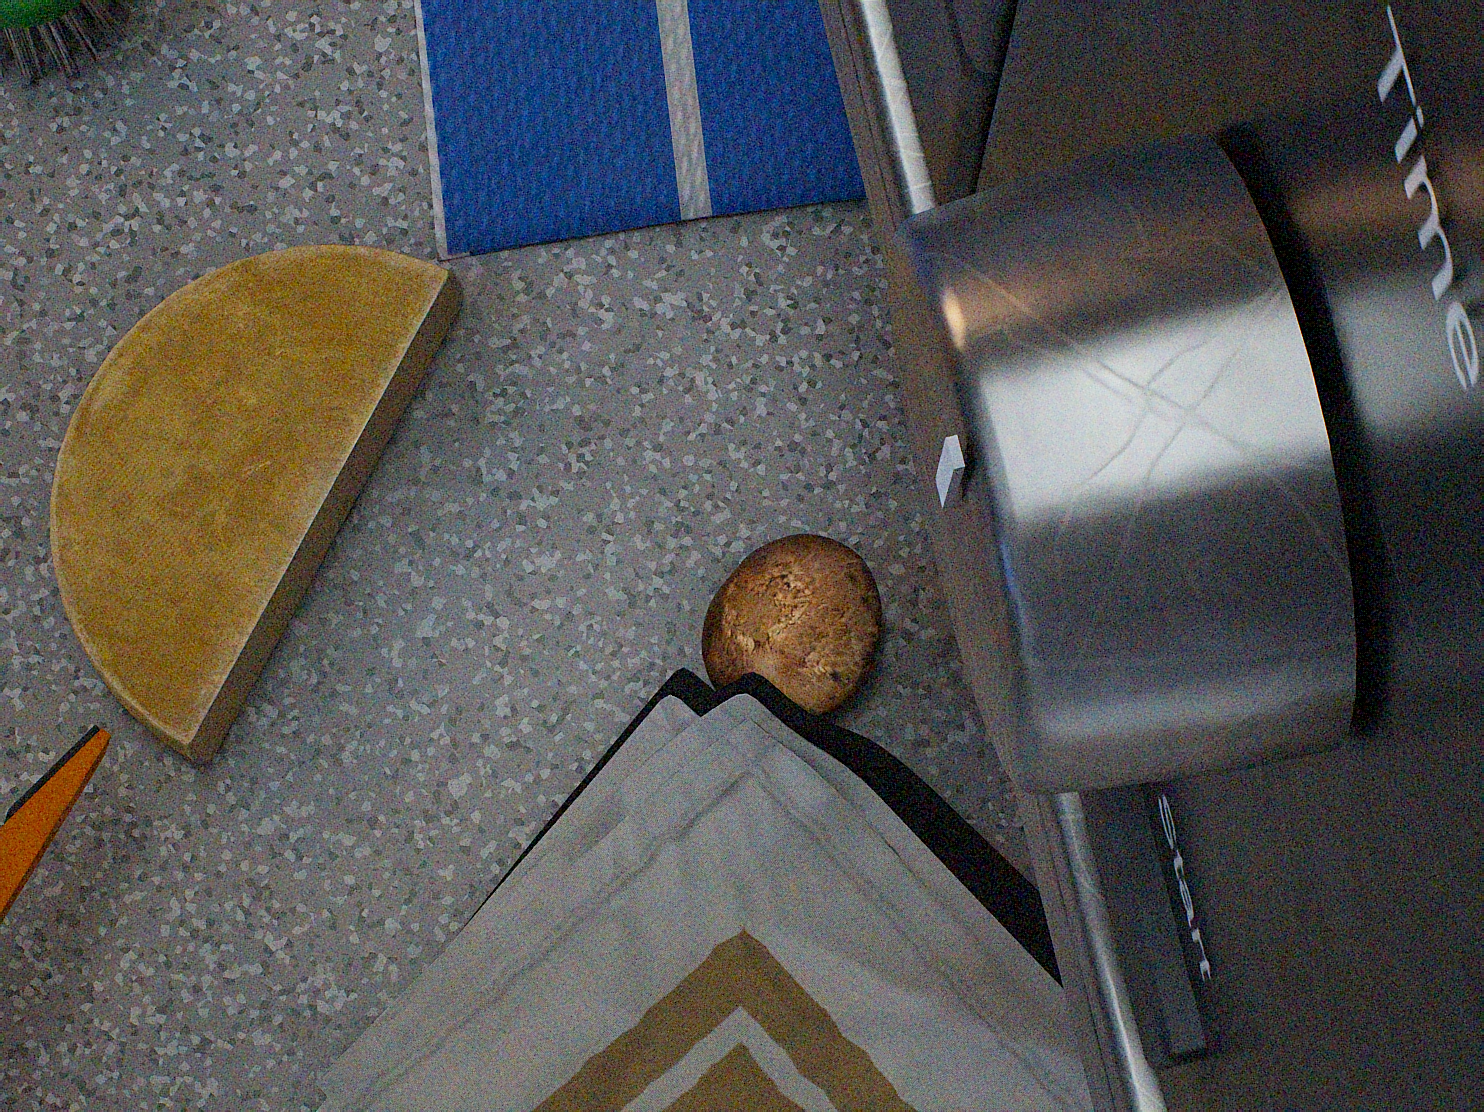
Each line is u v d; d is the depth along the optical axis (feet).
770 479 2.833
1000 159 1.037
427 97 2.887
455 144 2.873
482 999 2.738
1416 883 0.693
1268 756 0.711
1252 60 0.670
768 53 2.881
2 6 2.788
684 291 2.861
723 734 2.731
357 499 2.836
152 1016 2.769
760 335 2.853
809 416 2.841
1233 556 0.666
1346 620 0.675
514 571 2.824
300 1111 2.754
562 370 2.851
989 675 0.728
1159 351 0.665
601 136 2.872
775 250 2.865
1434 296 0.575
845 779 2.751
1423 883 0.686
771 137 2.868
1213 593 0.669
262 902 2.783
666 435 2.841
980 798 2.787
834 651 2.697
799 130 2.869
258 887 2.785
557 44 2.885
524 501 2.833
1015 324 0.673
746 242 2.867
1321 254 0.649
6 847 2.531
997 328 0.673
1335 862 0.771
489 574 2.824
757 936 2.743
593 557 2.825
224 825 2.793
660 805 2.758
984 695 0.748
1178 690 0.682
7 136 2.893
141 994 2.772
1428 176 0.562
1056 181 0.705
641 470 2.836
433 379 2.852
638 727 2.764
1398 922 0.719
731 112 2.872
